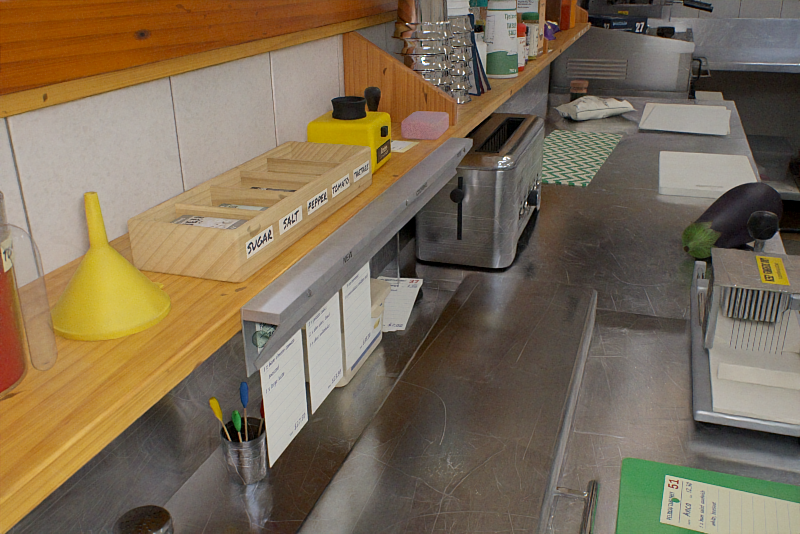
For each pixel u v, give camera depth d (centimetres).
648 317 115.6
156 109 76.2
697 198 170.4
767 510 73.8
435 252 135.6
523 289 112.3
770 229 102.9
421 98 116.3
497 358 93.3
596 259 137.7
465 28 128.5
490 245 131.8
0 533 37.7
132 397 46.5
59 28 59.4
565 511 75.9
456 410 82.9
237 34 83.8
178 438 78.8
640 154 207.8
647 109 262.0
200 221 65.0
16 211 60.8
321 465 83.3
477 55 140.9
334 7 106.9
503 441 77.5
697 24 432.5
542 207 166.1
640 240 146.3
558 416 81.5
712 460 83.1
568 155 206.4
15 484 38.5
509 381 88.3
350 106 90.6
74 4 60.6
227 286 61.1
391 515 67.5
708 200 168.9
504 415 81.8
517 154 131.1
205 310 57.0
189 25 75.3
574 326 101.0
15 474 39.2
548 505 72.3
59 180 64.9
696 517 73.0
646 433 87.9
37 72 57.8
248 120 93.5
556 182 183.1
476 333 99.5
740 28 426.2
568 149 212.6
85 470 65.6
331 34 109.8
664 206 165.4
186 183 82.5
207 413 83.7
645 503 75.2
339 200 78.8
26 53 56.6
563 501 77.3
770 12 421.7
